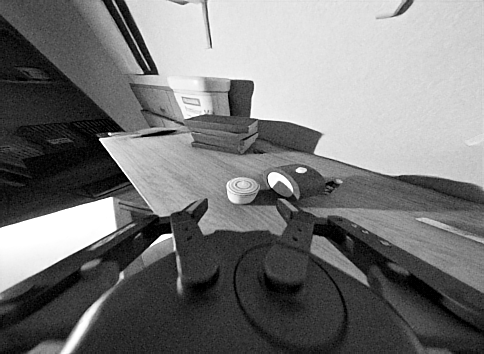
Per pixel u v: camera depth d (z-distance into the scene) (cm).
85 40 69.3
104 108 94.9
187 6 32.0
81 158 94.7
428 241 17.7
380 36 18.5
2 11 53.4
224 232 6.5
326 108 29.3
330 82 25.6
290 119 36.9
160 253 52.4
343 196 24.5
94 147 110.3
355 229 6.6
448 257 16.1
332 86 25.9
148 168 30.3
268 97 36.2
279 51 27.1
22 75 99.3
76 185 83.6
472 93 17.4
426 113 21.0
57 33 63.5
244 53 31.7
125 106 101.1
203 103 37.4
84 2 46.8
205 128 31.5
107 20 45.8
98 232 19.8
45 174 77.9
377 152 29.4
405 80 19.9
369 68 21.3
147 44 52.3
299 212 8.9
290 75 29.0
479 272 14.9
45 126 116.2
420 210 22.2
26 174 111.8
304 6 20.8
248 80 36.2
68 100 122.1
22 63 95.7
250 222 19.3
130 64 60.0
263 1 23.3
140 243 7.3
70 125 123.0
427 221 19.8
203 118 32.5
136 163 32.0
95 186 110.5
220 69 39.4
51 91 112.6
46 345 11.4
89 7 47.1
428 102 20.1
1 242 18.2
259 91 36.6
